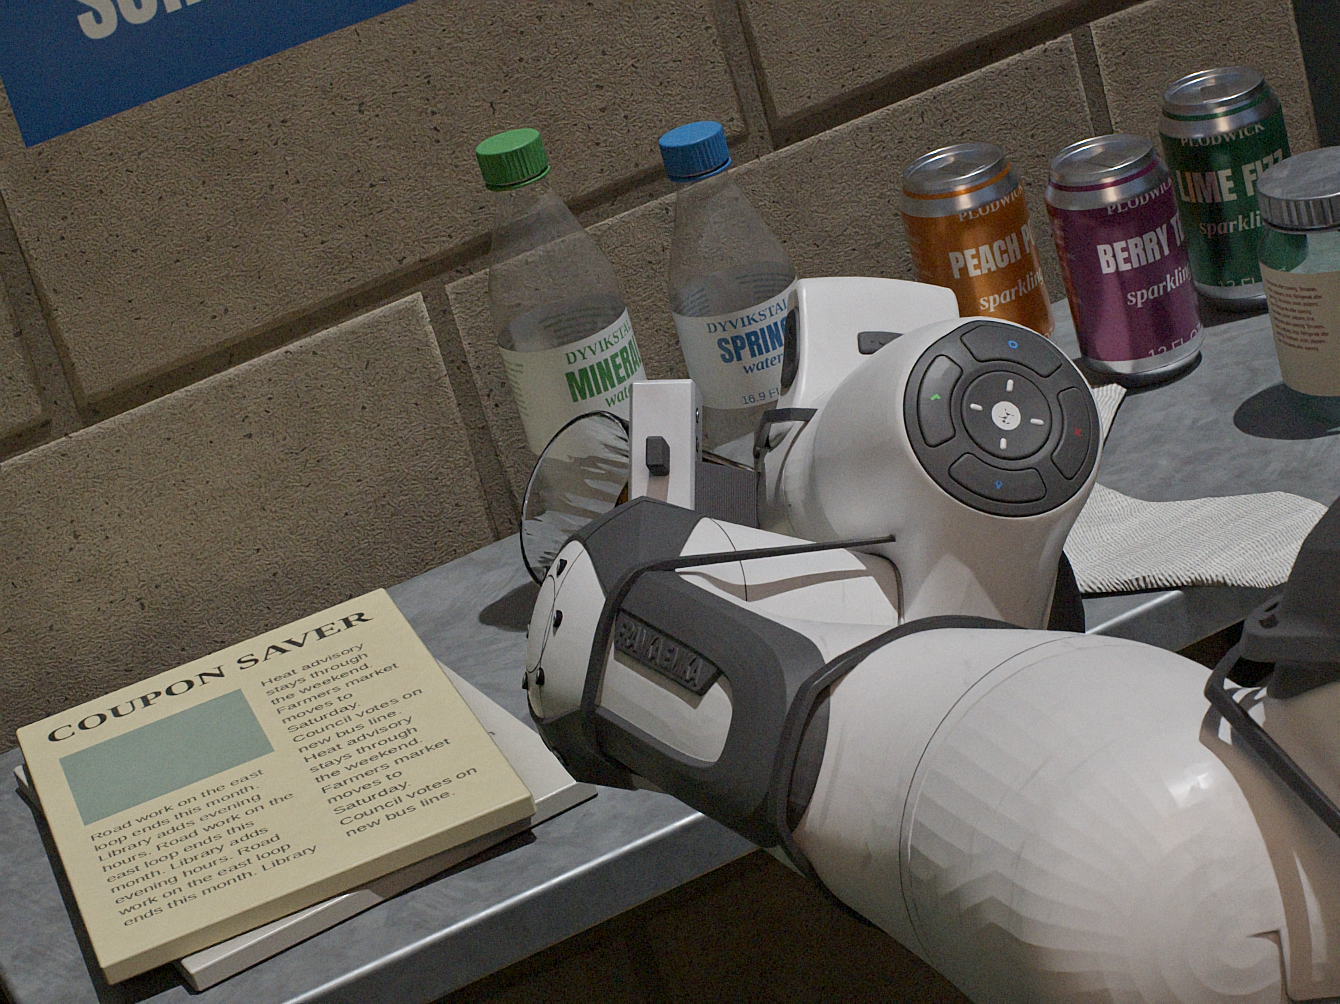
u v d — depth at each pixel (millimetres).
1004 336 1069
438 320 1664
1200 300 1750
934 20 1728
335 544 1674
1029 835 771
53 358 1586
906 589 1074
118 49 1549
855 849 881
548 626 1075
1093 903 750
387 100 1617
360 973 1339
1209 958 745
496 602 1635
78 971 1400
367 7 1594
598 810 1409
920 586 1062
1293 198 1519
